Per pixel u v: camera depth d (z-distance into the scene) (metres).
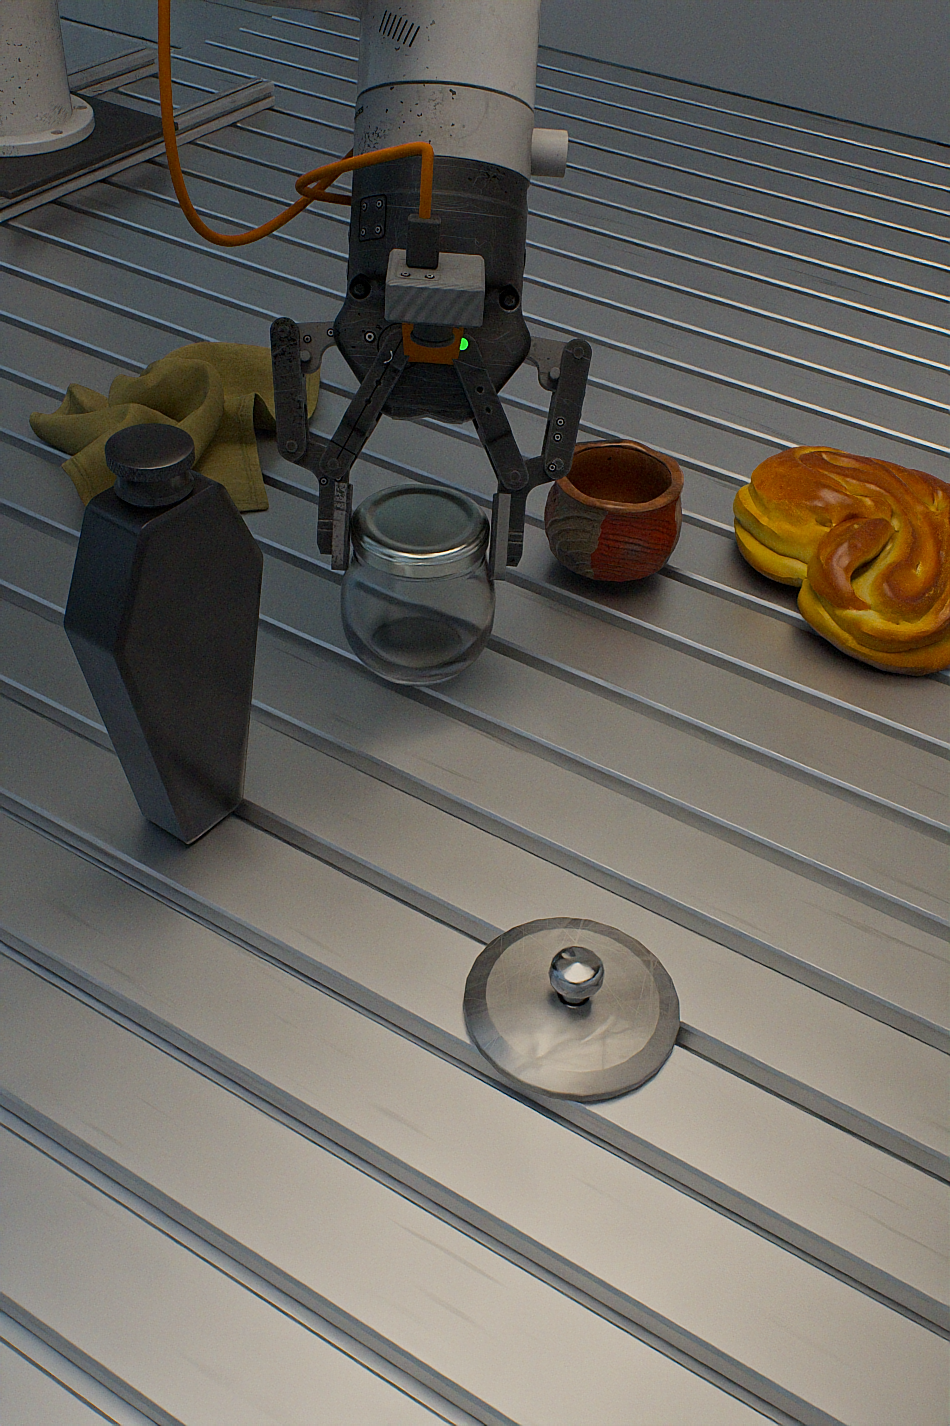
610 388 0.869
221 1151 0.462
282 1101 0.483
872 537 0.672
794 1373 0.418
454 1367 0.414
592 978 0.491
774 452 0.816
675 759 0.616
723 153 1.176
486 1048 0.492
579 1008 0.502
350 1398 0.406
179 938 0.527
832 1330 0.428
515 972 0.514
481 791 0.594
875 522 0.680
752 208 1.090
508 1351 0.418
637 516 0.671
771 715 0.641
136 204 1.031
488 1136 0.472
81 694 0.626
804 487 0.699
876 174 1.159
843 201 1.111
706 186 1.118
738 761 0.617
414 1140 0.469
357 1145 0.471
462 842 0.572
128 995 0.506
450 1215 0.462
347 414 0.585
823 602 0.671
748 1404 0.412
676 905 0.554
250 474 0.764
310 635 0.666
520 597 0.698
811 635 0.688
